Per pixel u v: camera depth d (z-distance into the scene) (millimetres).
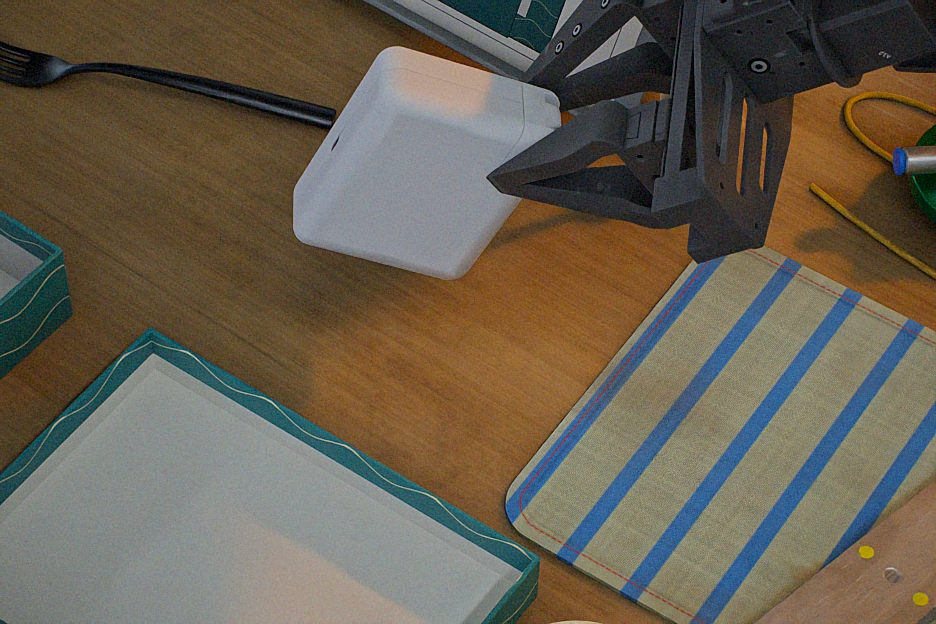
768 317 1019
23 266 1010
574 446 974
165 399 984
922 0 834
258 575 932
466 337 1012
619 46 1066
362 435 978
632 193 887
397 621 921
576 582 936
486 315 1019
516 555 917
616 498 959
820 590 919
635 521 952
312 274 1031
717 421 984
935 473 971
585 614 927
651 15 896
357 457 941
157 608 921
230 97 1082
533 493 959
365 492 956
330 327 1013
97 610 920
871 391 996
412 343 1009
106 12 1128
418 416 985
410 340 1010
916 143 1061
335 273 1032
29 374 993
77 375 994
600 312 1022
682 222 833
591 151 861
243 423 978
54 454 955
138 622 917
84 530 943
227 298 1021
